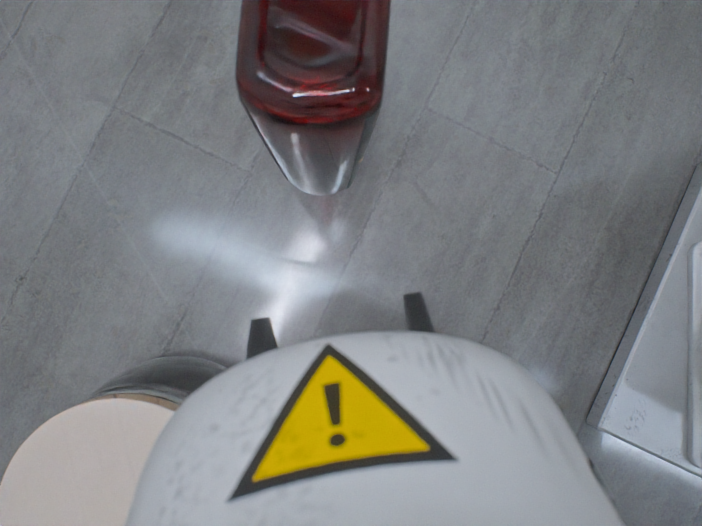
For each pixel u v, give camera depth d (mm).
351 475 58
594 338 300
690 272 284
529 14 307
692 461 279
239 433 68
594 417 289
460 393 70
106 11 297
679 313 286
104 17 296
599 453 297
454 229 299
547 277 300
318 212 296
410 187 299
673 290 286
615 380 286
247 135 297
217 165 295
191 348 290
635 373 283
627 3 309
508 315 298
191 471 67
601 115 306
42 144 292
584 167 304
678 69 309
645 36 309
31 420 285
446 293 297
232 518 58
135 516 69
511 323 298
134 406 195
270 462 62
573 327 299
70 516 192
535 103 304
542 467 63
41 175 291
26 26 294
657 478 298
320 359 76
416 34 303
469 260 299
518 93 304
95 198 292
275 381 75
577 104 305
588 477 67
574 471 66
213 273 293
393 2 304
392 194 299
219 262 293
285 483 59
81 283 289
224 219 294
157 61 296
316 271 295
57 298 288
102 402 194
